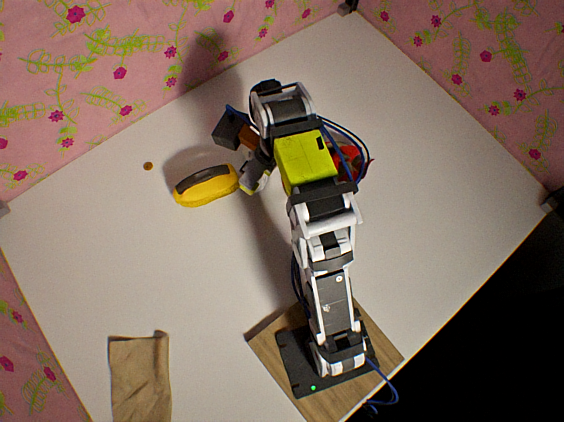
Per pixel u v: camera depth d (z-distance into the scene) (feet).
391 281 2.587
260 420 2.206
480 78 2.883
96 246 2.539
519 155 2.999
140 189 2.720
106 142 2.847
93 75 2.294
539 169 2.904
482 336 4.788
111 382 2.204
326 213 1.496
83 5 1.872
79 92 2.322
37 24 1.774
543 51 2.320
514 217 2.838
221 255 2.578
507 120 2.902
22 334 2.051
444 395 4.483
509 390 4.537
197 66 2.899
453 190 2.888
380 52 3.379
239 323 2.418
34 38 1.823
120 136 2.874
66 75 2.151
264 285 2.521
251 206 2.727
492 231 2.780
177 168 2.802
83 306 2.382
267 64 3.232
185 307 2.432
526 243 3.848
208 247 2.593
